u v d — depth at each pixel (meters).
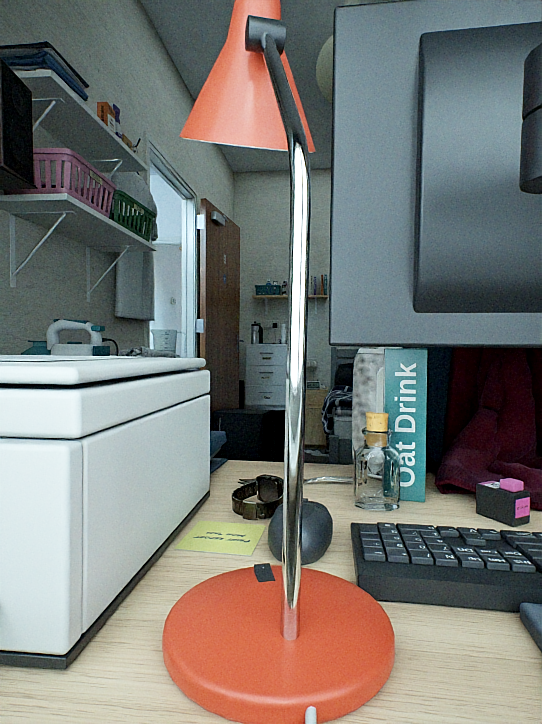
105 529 0.326
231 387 4.039
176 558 0.435
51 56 1.394
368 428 0.579
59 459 0.279
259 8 0.374
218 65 0.390
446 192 0.426
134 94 2.404
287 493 0.274
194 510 0.539
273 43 0.340
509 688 0.275
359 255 0.459
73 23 1.851
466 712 0.257
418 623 0.337
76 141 1.756
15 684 0.275
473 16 0.440
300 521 0.276
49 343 1.399
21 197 1.364
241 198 4.781
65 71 1.466
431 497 0.622
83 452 0.299
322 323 4.711
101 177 1.548
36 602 0.283
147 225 1.949
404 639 0.318
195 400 0.540
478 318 0.447
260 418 3.441
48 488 0.280
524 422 0.757
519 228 0.419
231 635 0.285
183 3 2.485
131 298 2.236
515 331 0.443
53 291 1.723
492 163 0.421
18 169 1.194
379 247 0.457
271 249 4.756
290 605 0.278
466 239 0.425
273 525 0.443
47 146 1.684
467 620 0.342
